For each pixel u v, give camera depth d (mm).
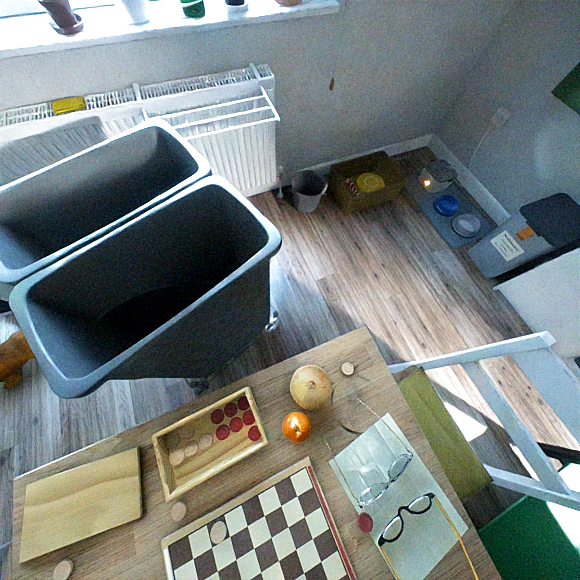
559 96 1172
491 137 1577
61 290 525
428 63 1388
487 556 449
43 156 938
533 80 1306
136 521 446
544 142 1350
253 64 1023
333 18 1031
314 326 1360
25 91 861
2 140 847
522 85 1353
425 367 827
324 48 1115
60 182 626
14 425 1111
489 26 1340
